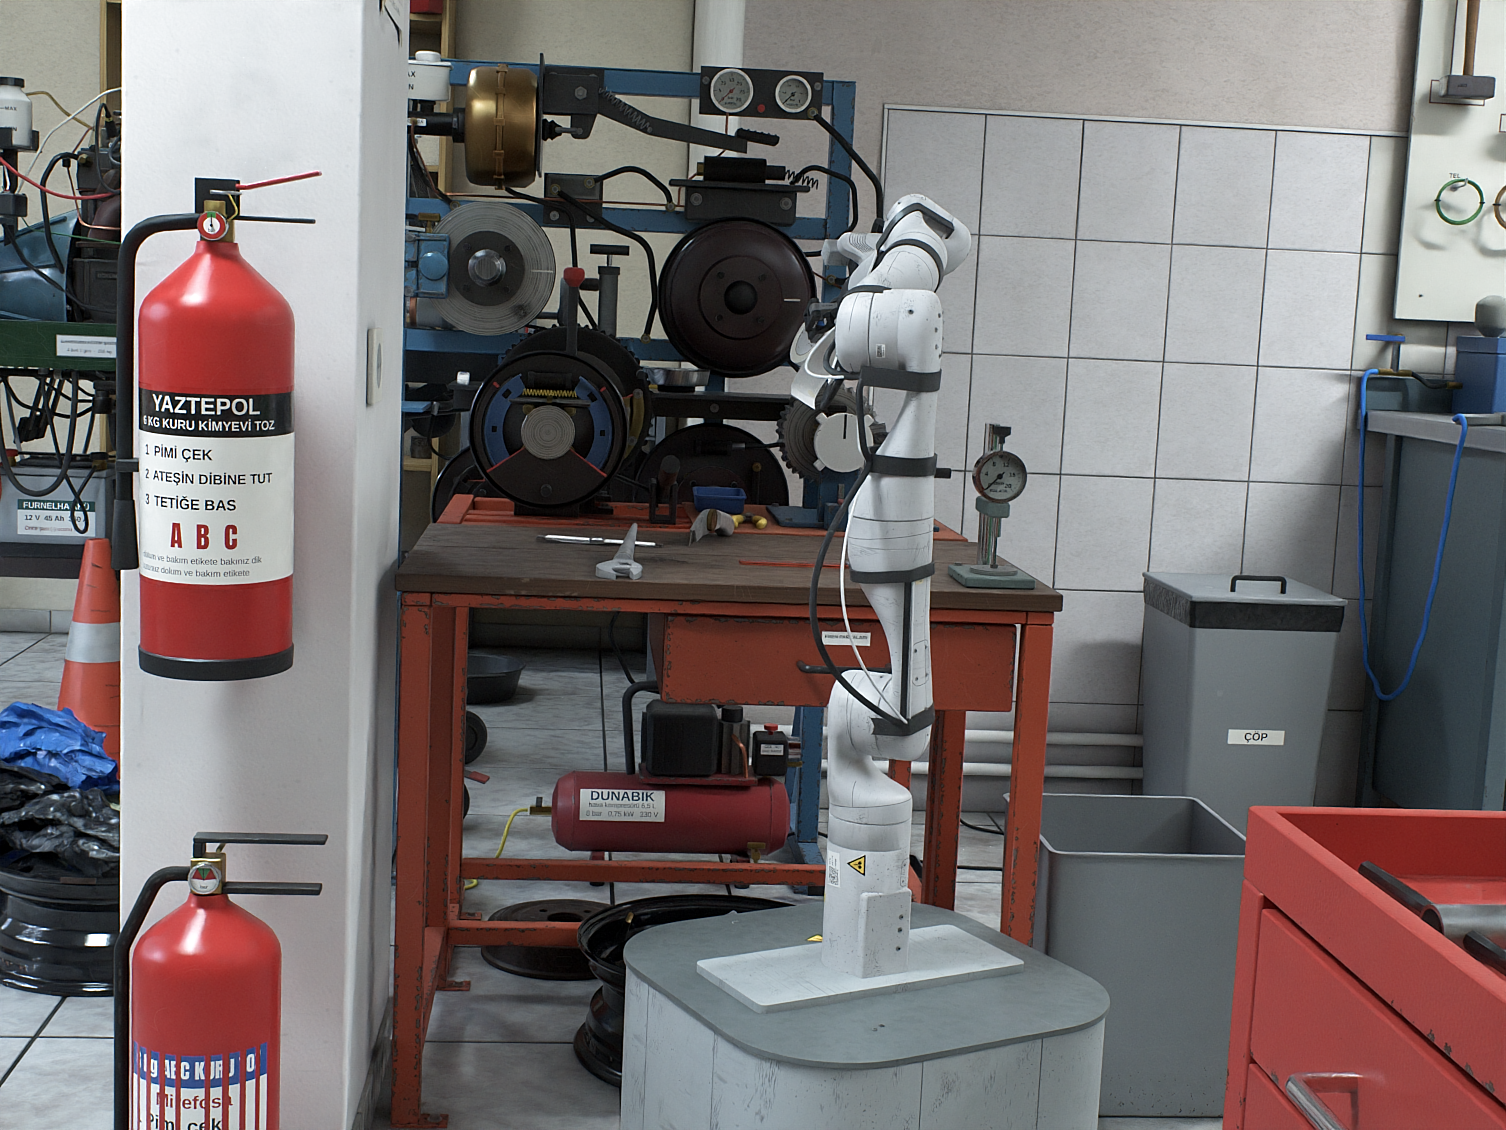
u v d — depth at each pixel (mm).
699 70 5225
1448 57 3903
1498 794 3455
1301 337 3989
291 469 1961
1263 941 1008
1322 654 3682
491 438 2908
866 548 2054
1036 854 2426
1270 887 1000
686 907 2857
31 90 5427
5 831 2960
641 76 3418
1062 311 3940
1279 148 3932
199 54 2002
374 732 2346
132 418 1938
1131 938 2496
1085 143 3898
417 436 5564
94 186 3701
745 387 3907
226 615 1917
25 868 2914
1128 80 3888
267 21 2004
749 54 3819
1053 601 2378
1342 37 3912
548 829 3790
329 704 2105
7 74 5416
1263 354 3987
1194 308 3962
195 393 1874
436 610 2808
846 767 2119
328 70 2015
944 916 2381
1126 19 3871
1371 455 4036
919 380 2007
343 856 2129
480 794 4032
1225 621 3653
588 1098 2521
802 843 3625
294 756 2110
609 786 3441
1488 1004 761
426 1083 2545
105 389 3535
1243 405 3998
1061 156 3897
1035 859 2427
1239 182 3935
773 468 3522
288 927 2135
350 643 2099
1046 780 4073
